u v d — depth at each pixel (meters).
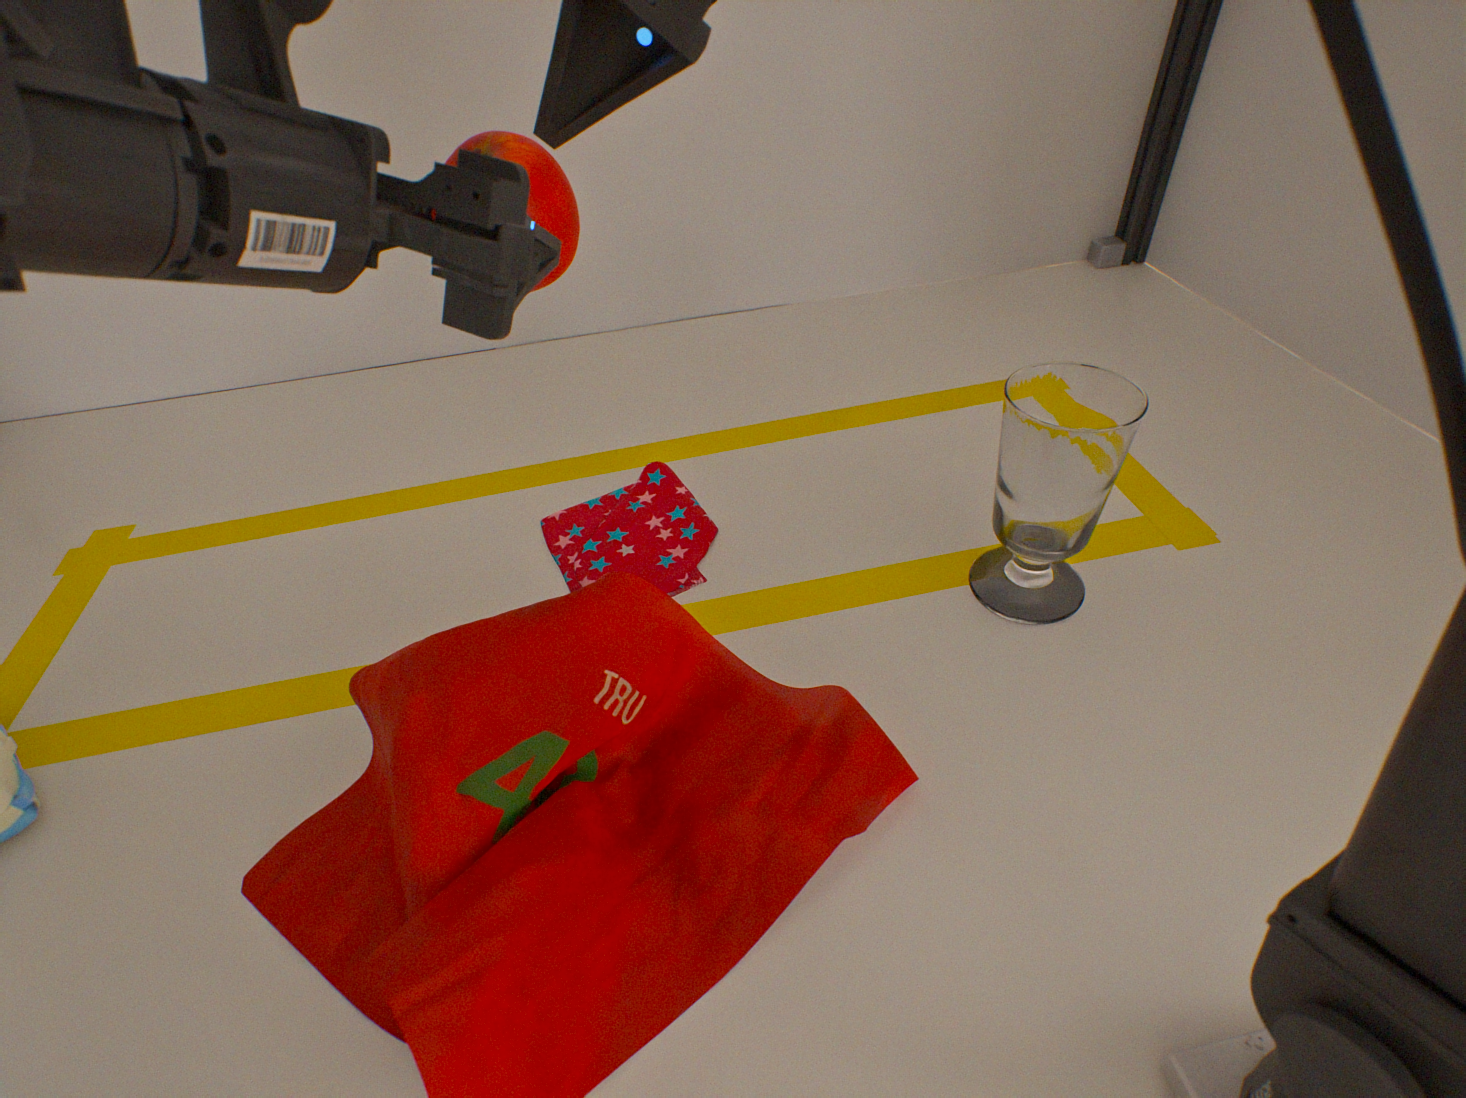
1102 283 0.889
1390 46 0.616
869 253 0.878
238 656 0.536
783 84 0.750
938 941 0.368
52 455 0.753
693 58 0.260
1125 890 0.380
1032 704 0.466
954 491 0.622
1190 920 0.368
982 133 0.817
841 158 0.805
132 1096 0.341
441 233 0.261
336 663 0.526
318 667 0.524
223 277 0.242
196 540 0.637
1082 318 0.828
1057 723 0.454
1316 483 0.601
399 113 0.703
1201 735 0.442
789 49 0.732
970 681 0.481
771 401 0.741
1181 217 0.854
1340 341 0.697
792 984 0.358
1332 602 0.510
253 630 0.555
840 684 0.486
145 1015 0.366
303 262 0.255
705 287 0.866
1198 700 0.460
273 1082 0.341
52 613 0.581
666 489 0.633
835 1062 0.334
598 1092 0.331
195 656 0.539
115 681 0.526
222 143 0.222
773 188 0.811
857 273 0.891
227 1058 0.350
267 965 0.379
